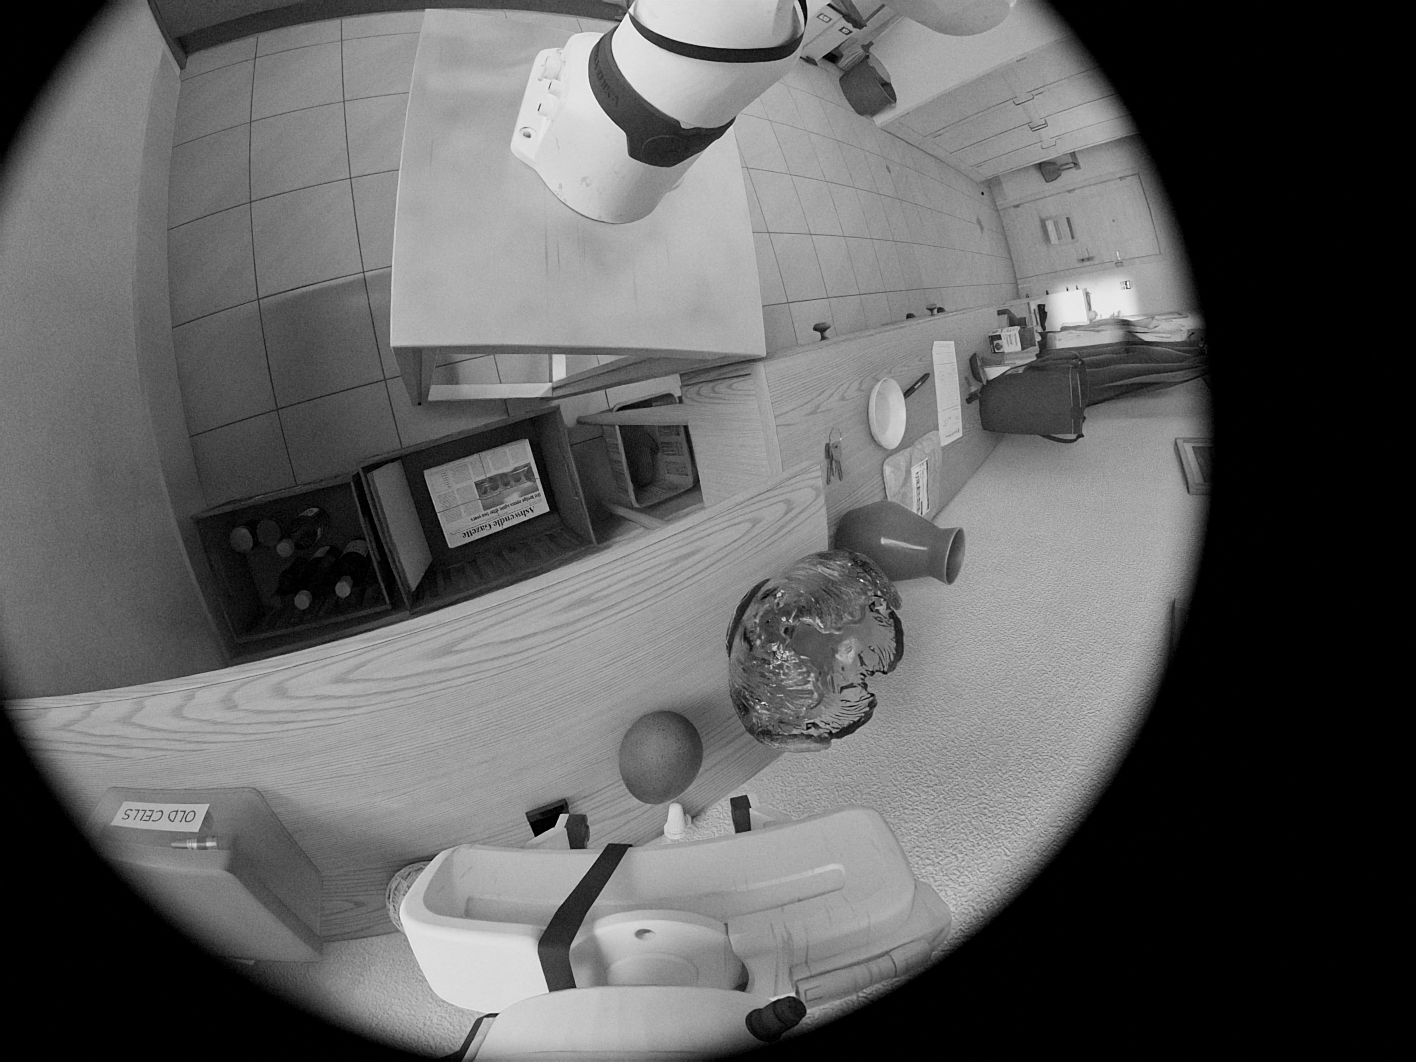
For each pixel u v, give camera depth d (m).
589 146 0.297
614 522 1.215
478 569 1.086
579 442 1.242
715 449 0.614
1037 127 1.577
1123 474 0.428
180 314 0.821
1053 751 0.164
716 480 0.630
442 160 0.320
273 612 0.868
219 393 0.875
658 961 0.069
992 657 0.315
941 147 2.229
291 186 0.922
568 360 1.227
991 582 0.430
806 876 0.090
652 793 0.217
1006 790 0.167
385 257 1.034
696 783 0.295
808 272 1.626
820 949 0.056
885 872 0.073
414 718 0.215
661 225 0.399
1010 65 1.035
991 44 1.050
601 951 0.075
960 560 0.388
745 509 0.302
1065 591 0.322
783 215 1.580
